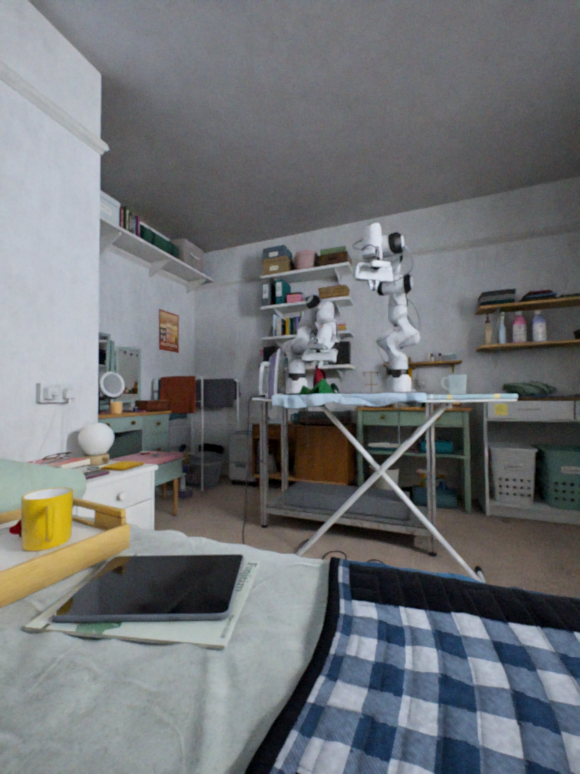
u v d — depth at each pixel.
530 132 2.129
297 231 3.380
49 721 0.319
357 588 0.504
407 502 1.566
